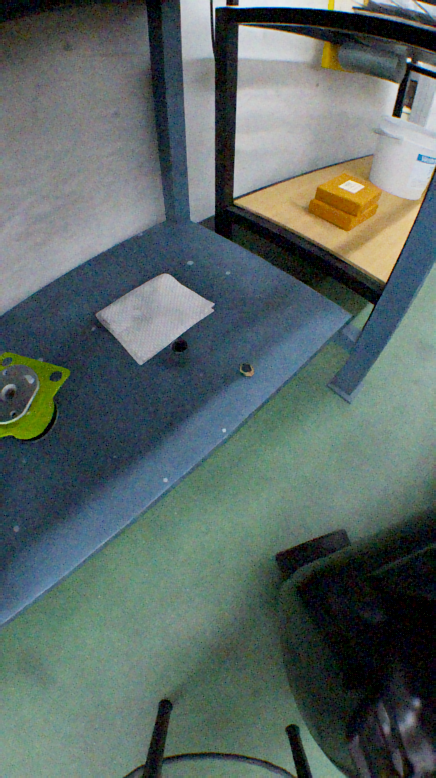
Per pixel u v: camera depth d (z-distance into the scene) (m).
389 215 0.848
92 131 0.516
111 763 0.292
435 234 0.344
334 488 0.605
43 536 0.385
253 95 0.698
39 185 0.524
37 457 0.449
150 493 0.425
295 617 0.244
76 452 0.455
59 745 0.300
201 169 0.797
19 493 0.416
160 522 0.573
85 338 0.574
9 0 0.165
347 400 0.704
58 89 0.397
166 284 0.625
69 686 0.385
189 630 0.464
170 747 0.327
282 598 0.296
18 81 0.333
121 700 0.380
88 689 0.386
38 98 0.386
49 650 0.422
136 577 0.515
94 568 0.520
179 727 0.354
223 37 0.432
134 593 0.499
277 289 0.642
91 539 0.388
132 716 0.362
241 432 0.673
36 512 0.403
